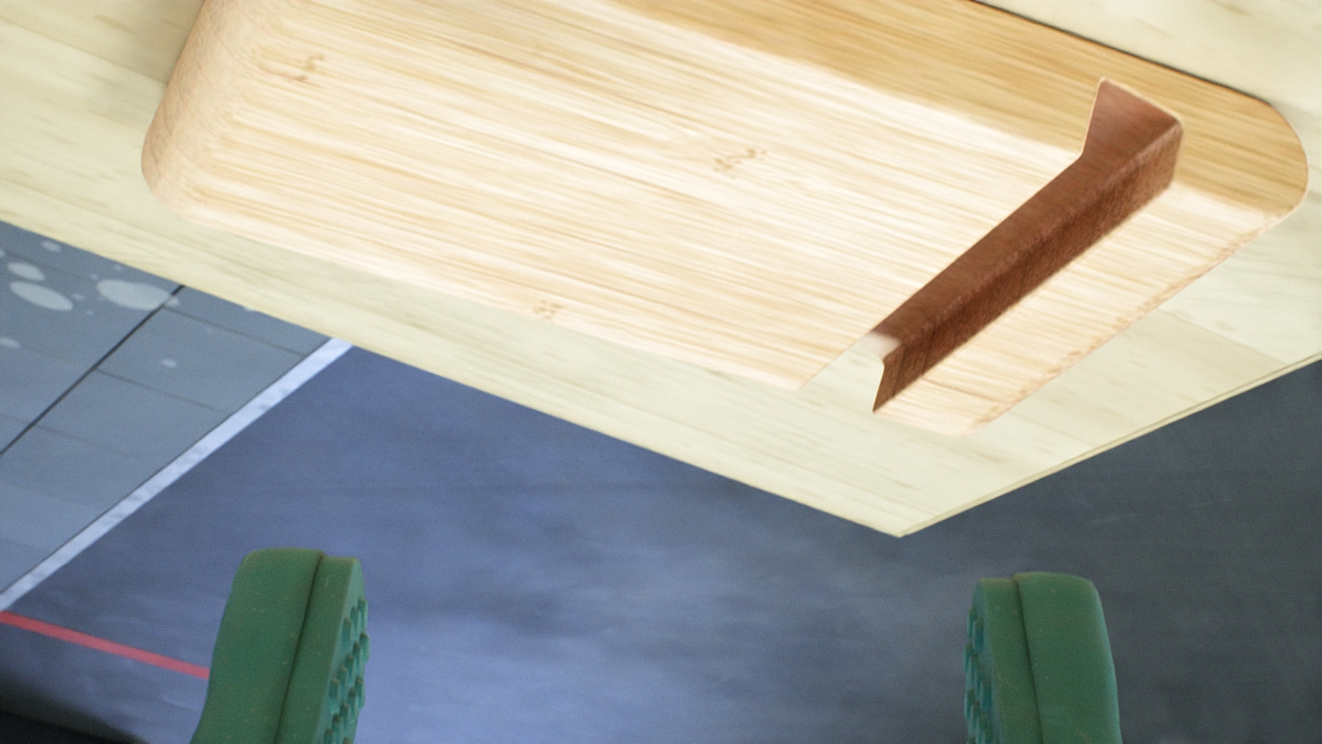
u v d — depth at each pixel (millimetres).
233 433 2708
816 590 2950
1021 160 286
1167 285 310
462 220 316
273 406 2631
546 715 3541
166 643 3437
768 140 289
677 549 2879
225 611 221
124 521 3008
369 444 2696
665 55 275
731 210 305
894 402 351
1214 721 3224
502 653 3306
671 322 336
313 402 2609
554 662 3316
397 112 293
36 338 2541
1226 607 2847
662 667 3282
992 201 296
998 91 283
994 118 281
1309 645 2928
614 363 389
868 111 281
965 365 337
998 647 217
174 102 307
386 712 3619
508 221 315
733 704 3393
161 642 3435
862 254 312
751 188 300
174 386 2613
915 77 279
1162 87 293
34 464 2868
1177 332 358
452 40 277
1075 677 213
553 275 327
